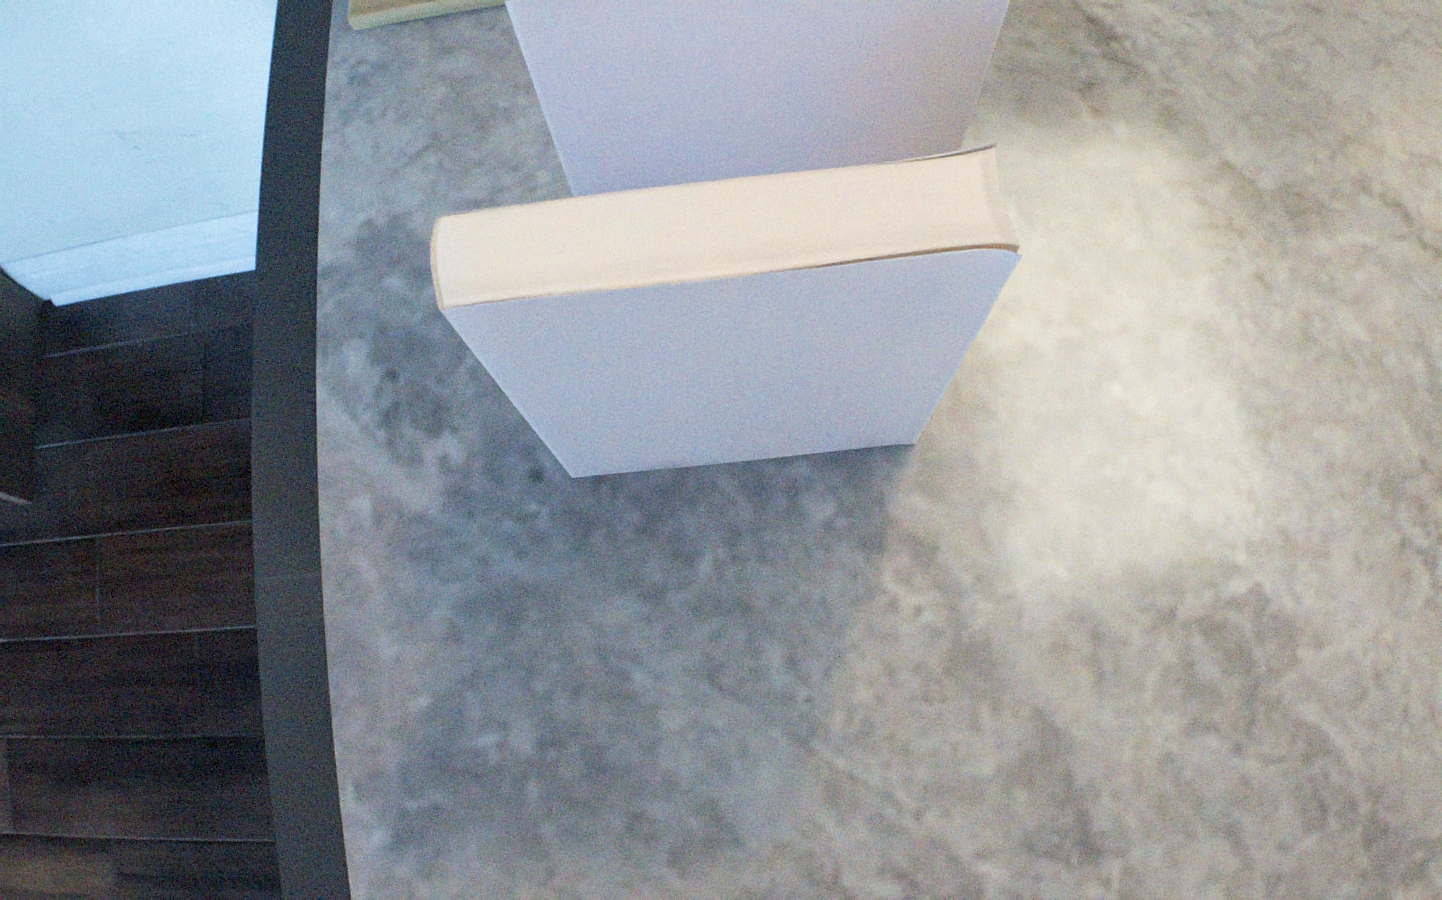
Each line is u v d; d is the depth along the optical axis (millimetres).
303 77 479
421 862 400
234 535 1264
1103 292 444
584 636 418
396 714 413
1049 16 474
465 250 251
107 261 1268
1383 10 476
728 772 406
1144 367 437
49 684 1226
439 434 437
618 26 283
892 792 403
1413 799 395
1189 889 391
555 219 252
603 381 315
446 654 418
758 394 343
